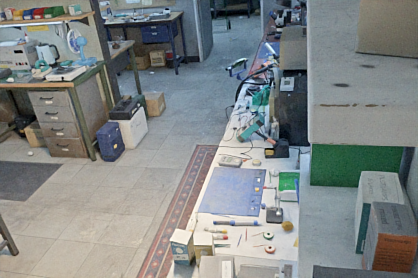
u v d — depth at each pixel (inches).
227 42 280.38
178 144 147.59
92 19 138.48
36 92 133.11
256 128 79.16
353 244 29.24
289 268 46.97
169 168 132.62
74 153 144.14
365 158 33.59
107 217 112.00
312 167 35.31
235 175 70.69
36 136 155.38
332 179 35.51
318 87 6.40
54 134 141.51
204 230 58.44
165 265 92.67
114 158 140.09
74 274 93.46
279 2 100.13
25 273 95.50
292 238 54.96
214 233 57.62
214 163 75.44
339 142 6.09
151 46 245.61
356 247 28.09
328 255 28.53
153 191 121.30
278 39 155.26
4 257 101.49
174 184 123.54
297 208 60.71
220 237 56.71
